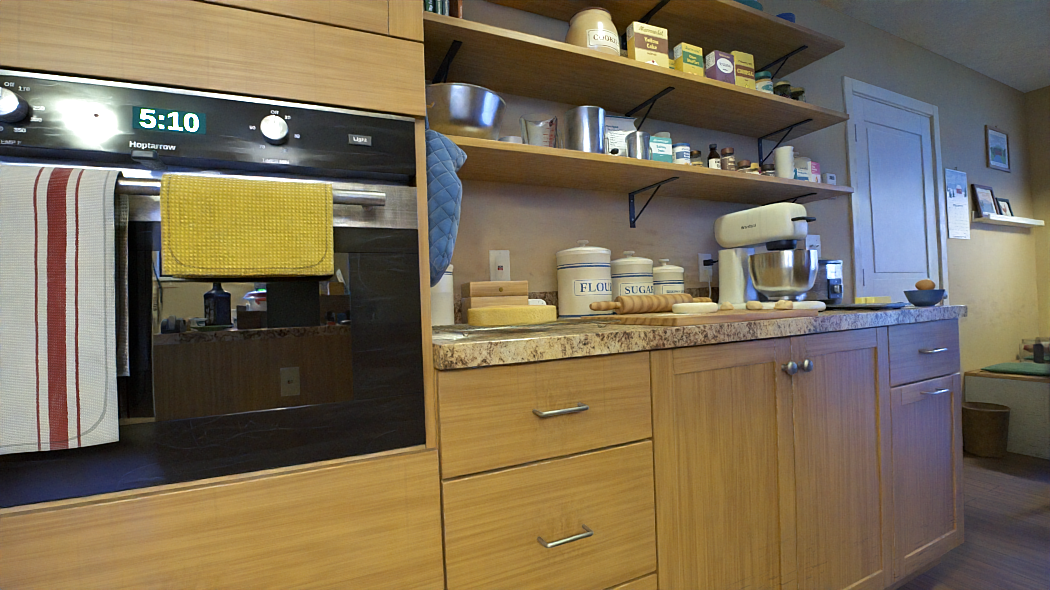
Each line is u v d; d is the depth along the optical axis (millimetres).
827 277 1677
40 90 556
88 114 577
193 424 618
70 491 560
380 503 719
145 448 595
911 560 1366
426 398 776
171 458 606
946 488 1477
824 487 1199
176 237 555
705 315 1036
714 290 1855
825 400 1208
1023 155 3277
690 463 1001
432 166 822
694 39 1749
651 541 943
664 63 1510
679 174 1468
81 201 514
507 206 1501
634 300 1334
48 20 560
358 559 703
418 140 781
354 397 708
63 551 555
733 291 1576
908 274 2550
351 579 698
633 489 926
